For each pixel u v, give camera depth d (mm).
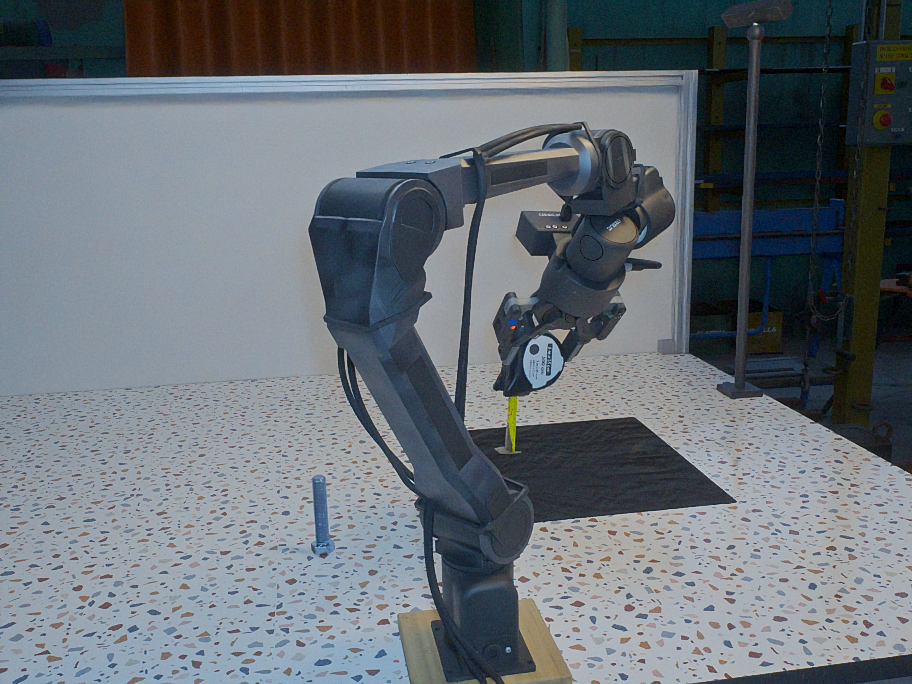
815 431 1407
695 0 5393
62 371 1725
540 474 1256
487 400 1613
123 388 1751
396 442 1404
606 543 1044
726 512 1119
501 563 765
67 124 1634
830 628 856
